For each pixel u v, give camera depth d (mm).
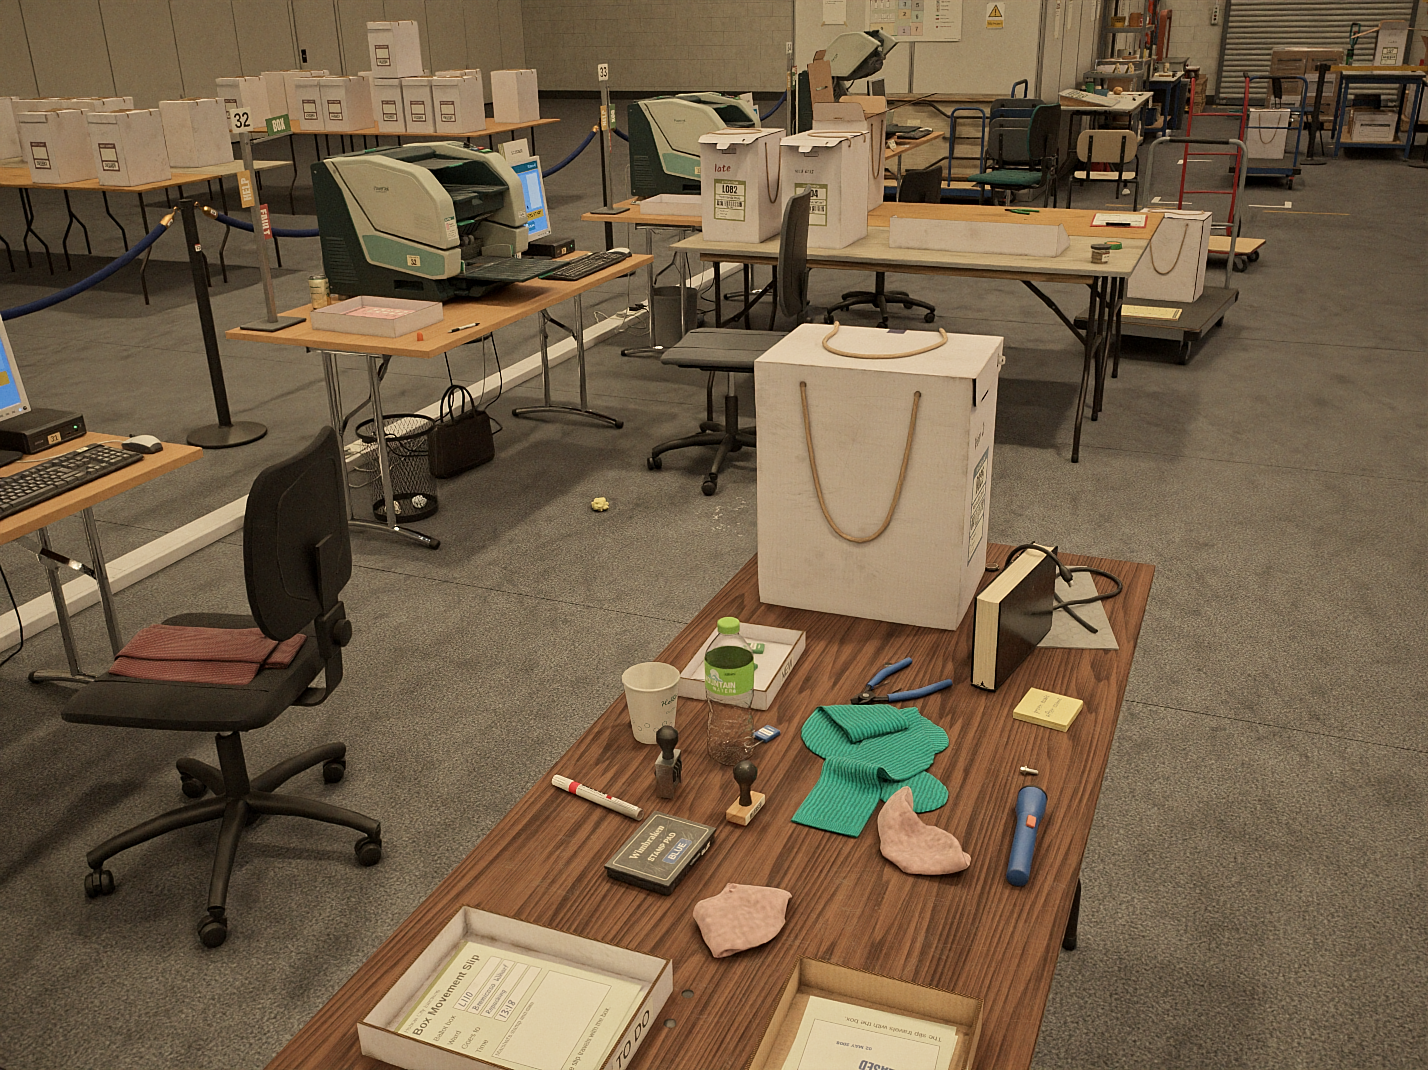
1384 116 12942
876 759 1690
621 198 11706
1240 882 2621
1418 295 7439
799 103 8725
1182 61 16192
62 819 2919
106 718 2444
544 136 17147
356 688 3449
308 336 4093
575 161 14439
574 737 3196
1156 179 12087
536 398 5911
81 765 3126
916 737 1736
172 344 7023
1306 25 18426
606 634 3708
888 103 10865
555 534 4408
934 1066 1209
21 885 2701
